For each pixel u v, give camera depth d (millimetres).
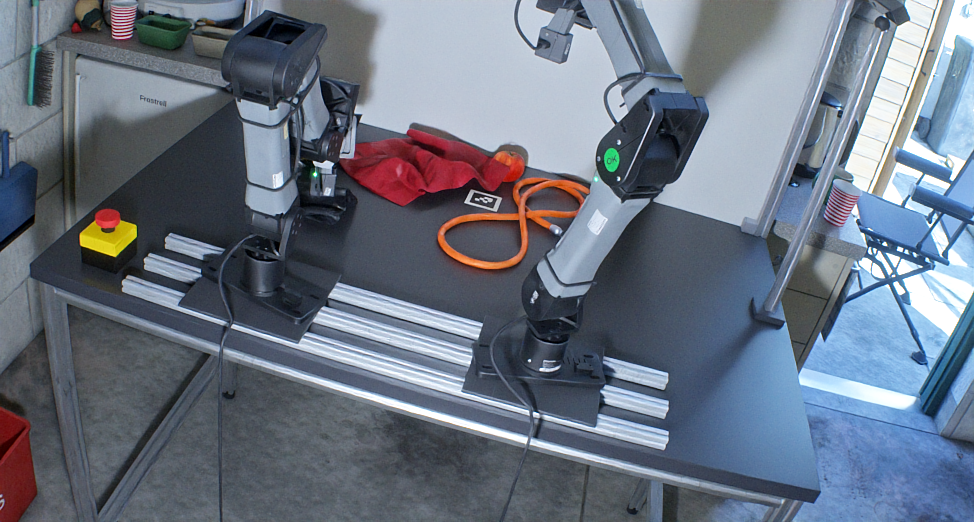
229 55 939
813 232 1884
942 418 2850
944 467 2660
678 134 958
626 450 1117
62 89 2087
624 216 996
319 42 1007
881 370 3159
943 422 2832
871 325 3468
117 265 1181
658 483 2053
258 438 2175
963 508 2468
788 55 1623
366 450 2235
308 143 1167
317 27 997
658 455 1113
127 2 2014
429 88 1790
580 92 1739
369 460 2205
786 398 1288
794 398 1292
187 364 2353
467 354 1186
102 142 2123
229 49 940
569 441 1125
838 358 3170
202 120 2040
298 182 1492
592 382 1164
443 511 2106
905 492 2507
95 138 2121
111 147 2125
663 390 1243
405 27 1732
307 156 1198
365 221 1484
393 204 1560
